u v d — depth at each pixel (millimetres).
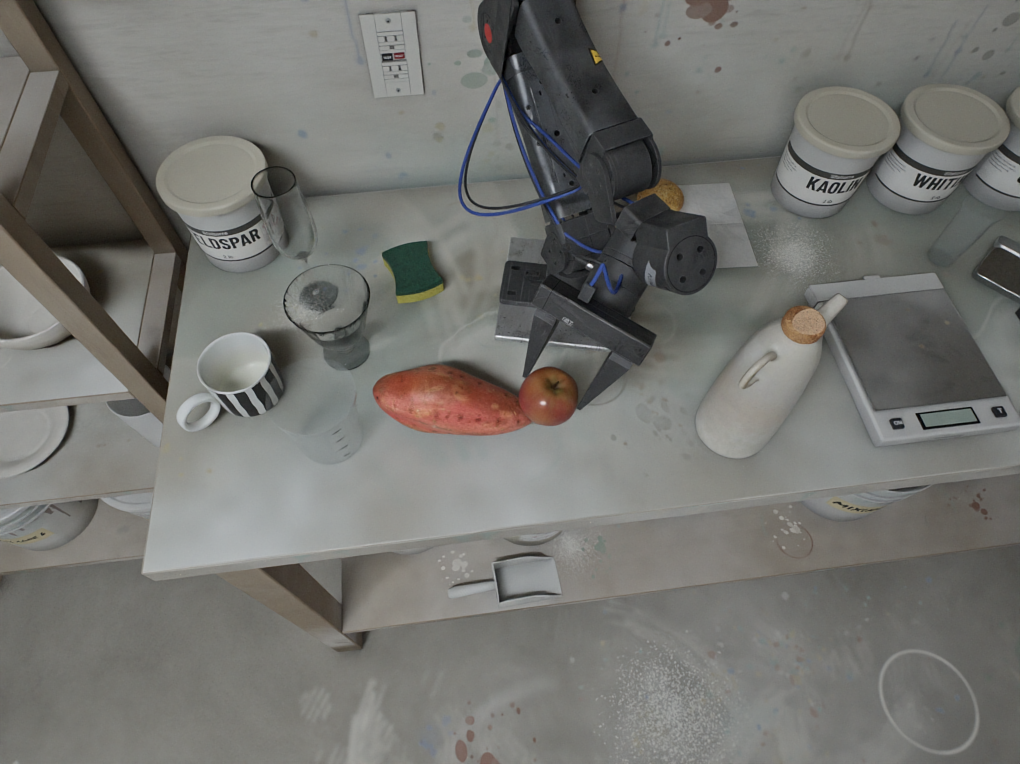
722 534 1436
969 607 1593
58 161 930
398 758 1428
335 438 820
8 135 714
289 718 1466
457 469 799
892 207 1017
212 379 822
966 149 891
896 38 930
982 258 972
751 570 1397
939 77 998
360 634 1532
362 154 986
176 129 910
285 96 887
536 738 1448
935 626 1571
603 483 791
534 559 1383
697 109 993
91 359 948
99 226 1042
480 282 946
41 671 1513
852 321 877
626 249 667
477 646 1544
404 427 828
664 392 855
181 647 1540
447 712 1473
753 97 987
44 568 1519
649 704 1483
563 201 773
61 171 945
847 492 809
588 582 1383
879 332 868
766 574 1393
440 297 932
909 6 889
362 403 845
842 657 1535
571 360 879
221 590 1606
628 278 669
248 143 887
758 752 1435
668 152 1059
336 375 866
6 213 649
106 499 1345
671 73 933
